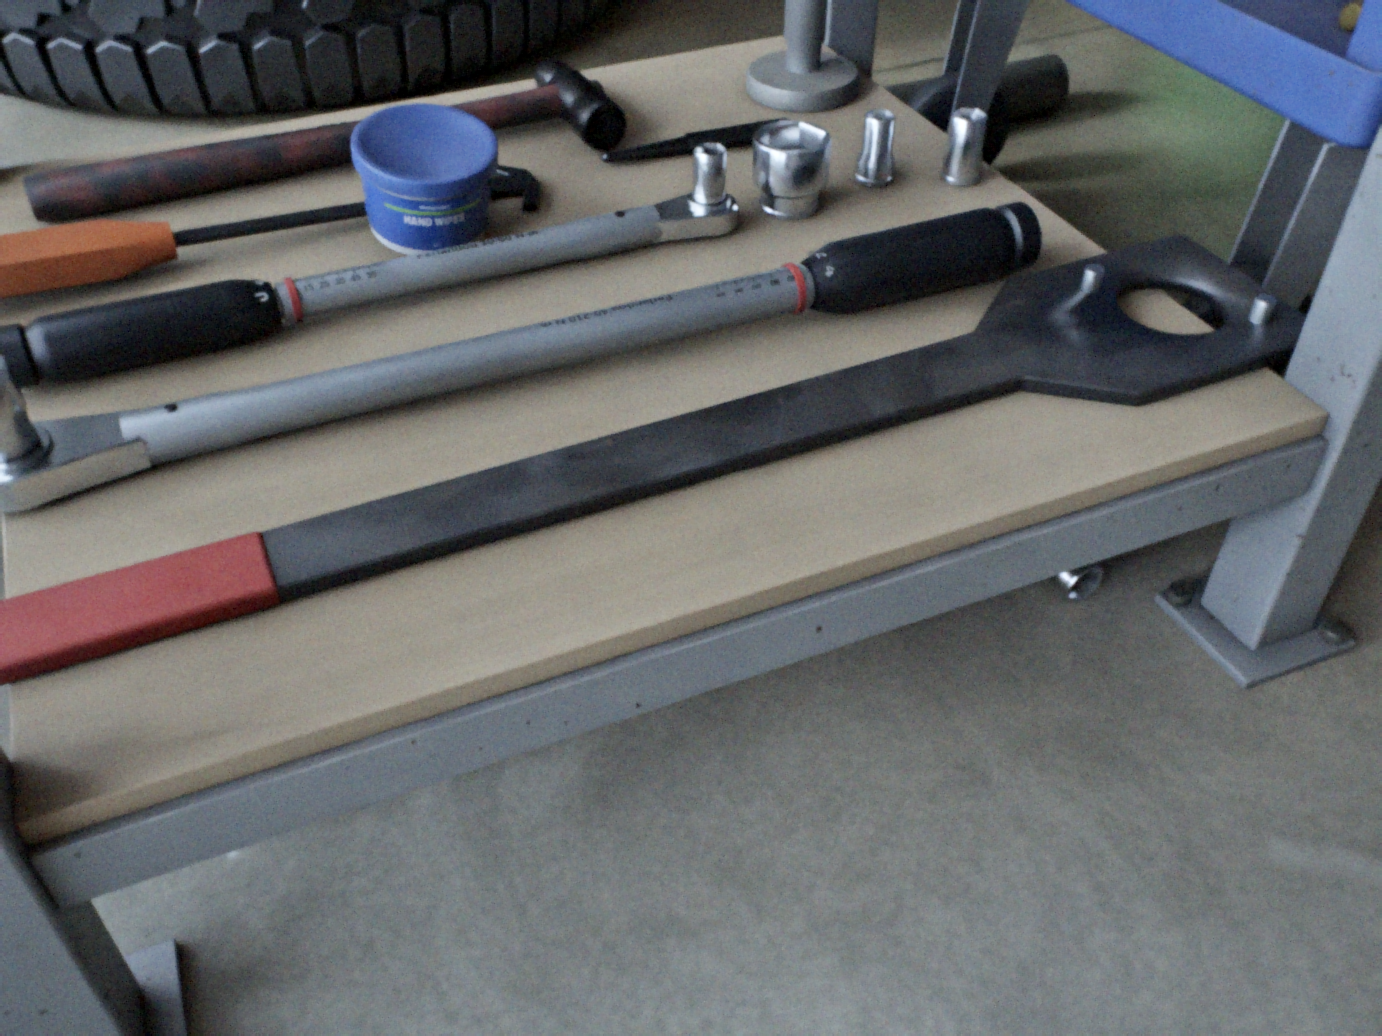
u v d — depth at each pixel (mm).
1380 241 513
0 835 390
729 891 555
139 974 522
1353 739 615
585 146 767
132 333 572
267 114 1167
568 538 501
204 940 540
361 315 626
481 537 494
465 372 559
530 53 1273
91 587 467
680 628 473
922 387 560
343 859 569
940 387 560
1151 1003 515
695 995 519
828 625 500
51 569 491
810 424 541
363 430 556
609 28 1322
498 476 515
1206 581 689
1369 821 580
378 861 568
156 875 435
